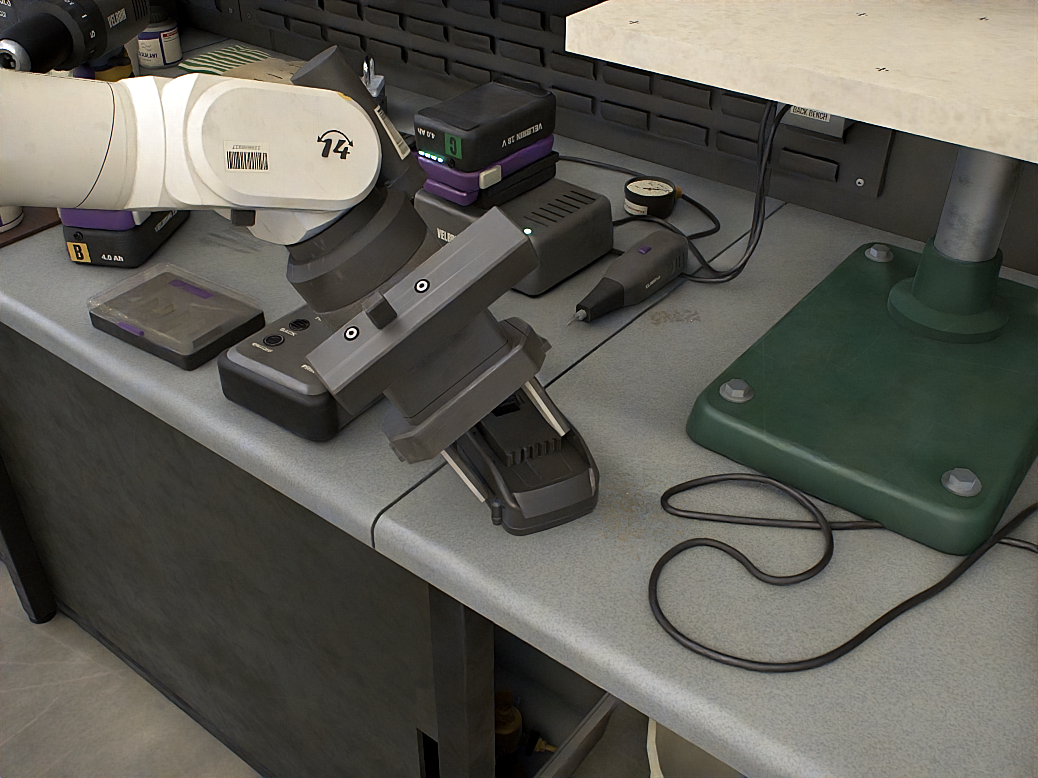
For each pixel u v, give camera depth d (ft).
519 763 4.858
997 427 2.442
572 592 2.146
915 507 2.239
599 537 2.280
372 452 2.518
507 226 1.672
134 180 1.695
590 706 5.038
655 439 2.566
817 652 2.020
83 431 4.228
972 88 1.558
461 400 2.154
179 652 4.772
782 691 1.944
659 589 2.154
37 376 4.262
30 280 3.196
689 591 2.150
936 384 2.585
